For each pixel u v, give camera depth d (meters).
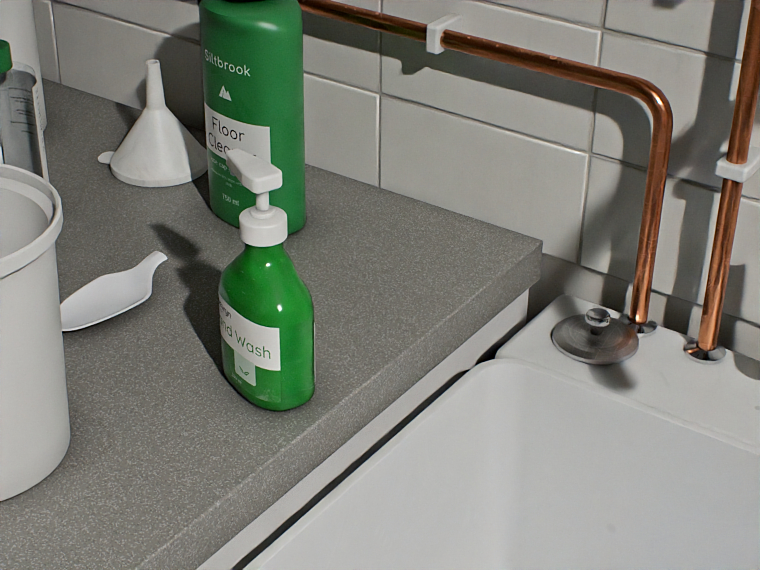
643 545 1.040
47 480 0.855
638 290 1.067
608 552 1.062
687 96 1.008
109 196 1.190
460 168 1.161
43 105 1.295
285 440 0.893
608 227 1.098
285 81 1.060
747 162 0.970
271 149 1.086
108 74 1.373
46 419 0.837
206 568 0.869
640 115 1.038
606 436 1.022
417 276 1.077
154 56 1.323
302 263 1.092
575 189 1.102
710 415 0.989
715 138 1.009
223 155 1.114
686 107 1.012
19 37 1.234
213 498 0.842
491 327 1.120
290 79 1.061
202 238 1.126
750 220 1.021
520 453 1.077
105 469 0.865
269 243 0.874
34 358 0.808
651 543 1.034
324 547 0.908
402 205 1.181
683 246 1.064
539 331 1.083
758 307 1.048
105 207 1.172
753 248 1.029
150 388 0.942
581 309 1.113
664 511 1.016
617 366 1.042
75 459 0.873
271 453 0.881
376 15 1.107
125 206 1.174
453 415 1.016
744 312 1.057
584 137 1.075
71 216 1.157
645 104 1.031
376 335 1.003
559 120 1.082
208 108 1.111
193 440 0.892
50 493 0.844
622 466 1.024
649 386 1.020
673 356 1.055
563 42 1.050
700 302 1.077
